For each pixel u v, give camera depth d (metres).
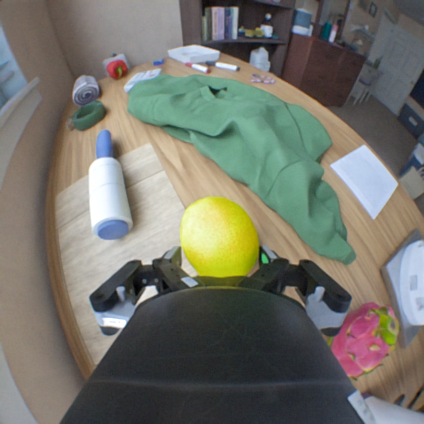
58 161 0.286
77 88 0.330
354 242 0.203
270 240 0.209
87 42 0.530
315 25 0.795
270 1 0.556
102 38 0.566
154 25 0.656
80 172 0.265
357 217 0.220
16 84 0.178
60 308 0.163
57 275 0.184
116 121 0.329
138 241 0.208
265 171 0.211
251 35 0.790
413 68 0.986
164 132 0.299
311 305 0.075
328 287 0.077
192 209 0.160
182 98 0.258
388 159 1.356
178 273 0.094
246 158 0.223
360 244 0.201
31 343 0.098
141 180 0.249
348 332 0.102
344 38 1.098
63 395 0.082
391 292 0.157
